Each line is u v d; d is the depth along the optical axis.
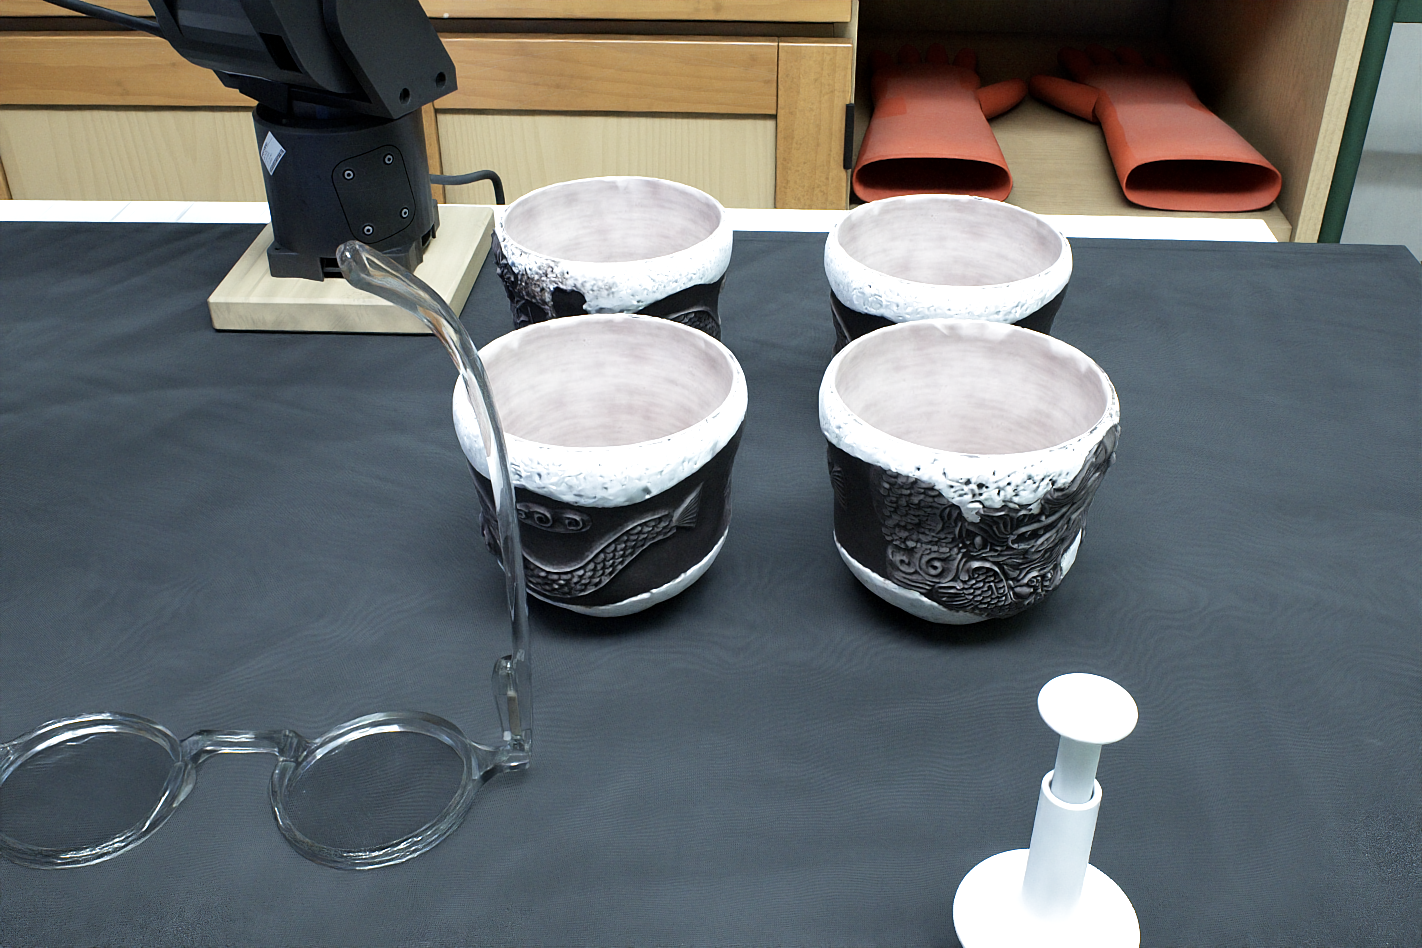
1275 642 0.370
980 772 0.332
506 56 1.056
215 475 0.441
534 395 0.390
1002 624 0.377
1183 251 0.576
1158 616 0.380
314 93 0.492
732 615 0.381
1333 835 0.314
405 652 0.369
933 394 0.393
